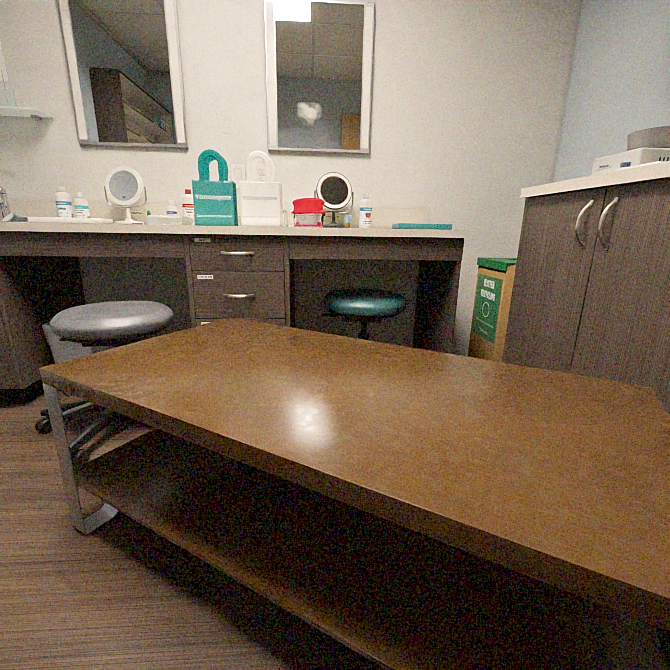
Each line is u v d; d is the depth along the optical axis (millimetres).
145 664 673
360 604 617
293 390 752
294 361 915
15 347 1508
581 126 1766
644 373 847
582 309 1041
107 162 1813
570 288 1085
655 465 527
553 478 496
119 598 791
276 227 1422
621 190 907
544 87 1850
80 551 903
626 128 1517
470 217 1998
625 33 1520
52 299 1727
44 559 880
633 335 875
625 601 354
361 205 1856
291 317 1662
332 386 774
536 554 385
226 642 711
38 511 1027
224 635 723
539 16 1766
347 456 537
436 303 1773
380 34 1743
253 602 787
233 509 820
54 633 722
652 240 826
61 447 887
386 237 1479
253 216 1508
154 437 1094
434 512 433
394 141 1872
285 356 949
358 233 1448
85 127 1747
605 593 361
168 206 1801
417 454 544
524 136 1905
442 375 842
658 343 813
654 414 676
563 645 561
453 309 1583
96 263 1937
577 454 550
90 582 826
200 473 938
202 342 1053
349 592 637
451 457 538
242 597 798
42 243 1402
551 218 1168
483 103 1851
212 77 1746
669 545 392
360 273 2041
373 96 1811
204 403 690
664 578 355
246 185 1475
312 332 1172
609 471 512
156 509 816
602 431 615
